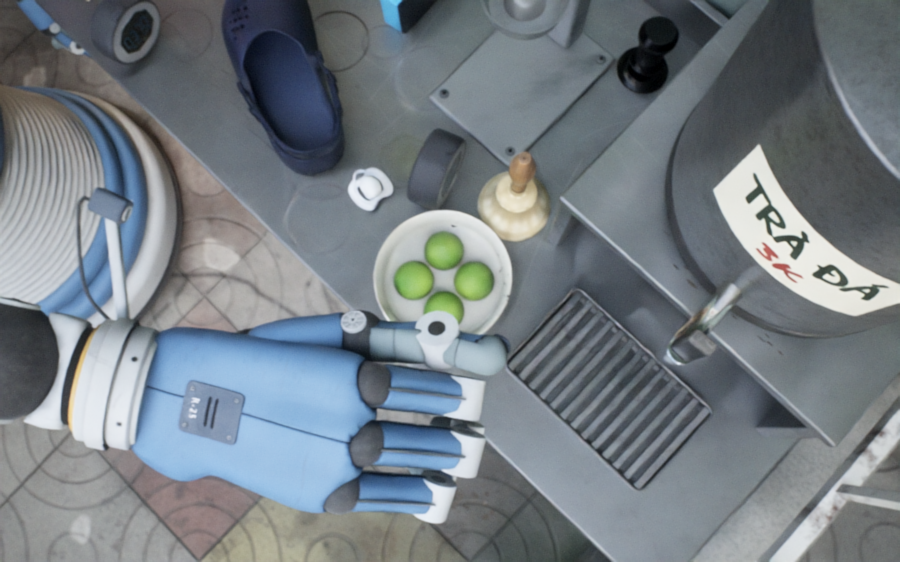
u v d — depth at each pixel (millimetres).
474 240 839
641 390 784
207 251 1637
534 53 863
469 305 828
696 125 571
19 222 1258
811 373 622
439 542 1510
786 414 736
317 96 856
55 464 1586
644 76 846
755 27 461
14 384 456
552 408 804
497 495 1517
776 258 495
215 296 1620
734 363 804
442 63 879
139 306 1560
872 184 359
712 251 578
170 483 1564
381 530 1521
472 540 1507
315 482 457
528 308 828
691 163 573
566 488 795
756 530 1001
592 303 801
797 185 419
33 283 1355
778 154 423
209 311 1616
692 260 623
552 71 858
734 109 474
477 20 885
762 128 434
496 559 1498
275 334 487
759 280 542
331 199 862
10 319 460
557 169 850
